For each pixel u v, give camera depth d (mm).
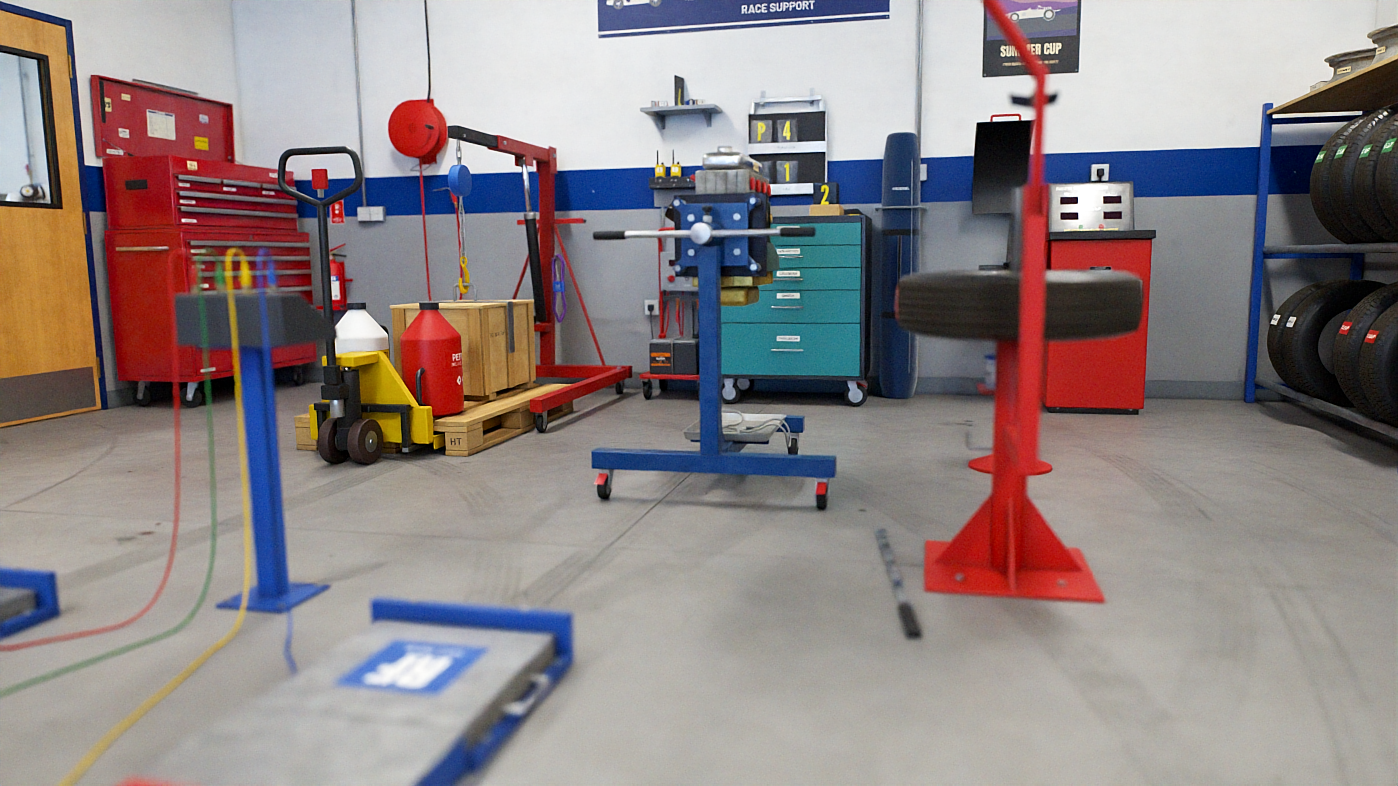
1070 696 1715
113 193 5218
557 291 5619
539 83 5818
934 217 5399
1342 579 2307
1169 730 1586
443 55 5934
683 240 3110
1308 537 2653
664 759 1517
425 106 5828
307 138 6224
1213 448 3889
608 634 2029
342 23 6059
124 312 5276
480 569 2469
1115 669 1824
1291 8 4859
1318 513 2896
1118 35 5059
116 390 5385
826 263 4983
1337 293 4166
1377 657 1859
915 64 5311
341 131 6162
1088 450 3882
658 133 5693
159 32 5636
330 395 3659
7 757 1539
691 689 1764
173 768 1364
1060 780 1440
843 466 3641
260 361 2176
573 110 5792
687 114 5638
